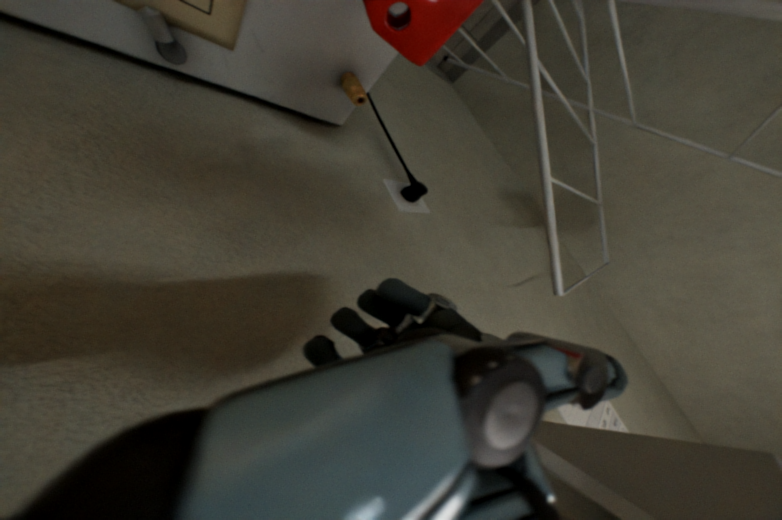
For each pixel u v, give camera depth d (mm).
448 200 544
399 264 347
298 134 357
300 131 363
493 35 1035
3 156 167
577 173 910
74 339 147
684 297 769
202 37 244
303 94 334
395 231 379
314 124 391
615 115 763
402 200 430
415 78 878
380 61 317
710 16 673
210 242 217
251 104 330
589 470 214
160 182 217
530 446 56
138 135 225
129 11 214
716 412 754
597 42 830
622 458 217
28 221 159
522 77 991
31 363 134
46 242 159
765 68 627
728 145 679
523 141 1017
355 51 296
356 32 276
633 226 827
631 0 318
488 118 1100
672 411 738
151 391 154
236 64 276
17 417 124
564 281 742
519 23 975
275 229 260
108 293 164
